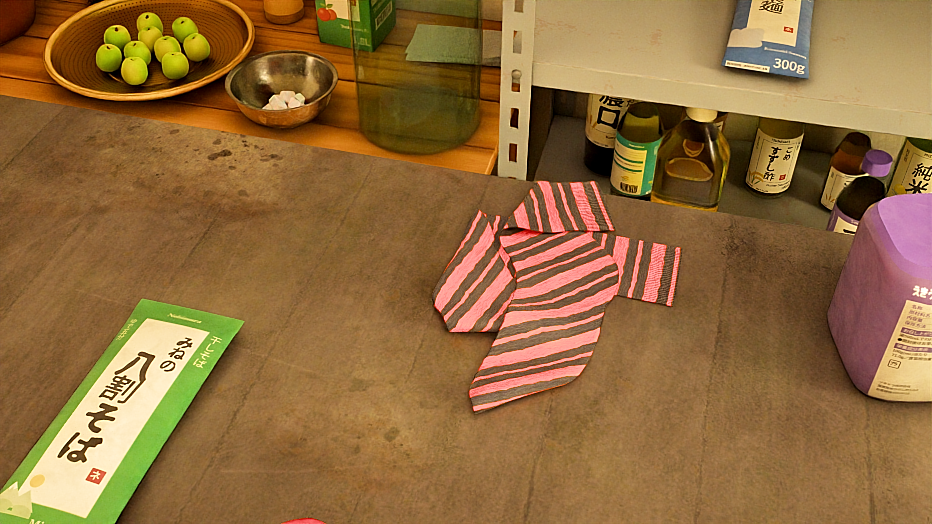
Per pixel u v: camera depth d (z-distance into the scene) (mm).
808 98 1066
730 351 801
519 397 759
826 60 1119
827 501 699
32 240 896
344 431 742
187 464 720
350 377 780
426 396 766
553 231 896
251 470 716
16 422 747
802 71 1081
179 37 1498
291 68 1407
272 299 842
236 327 801
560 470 717
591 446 732
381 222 915
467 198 940
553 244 886
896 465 721
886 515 690
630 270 865
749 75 1097
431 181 959
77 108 1047
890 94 1070
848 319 767
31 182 956
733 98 1087
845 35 1159
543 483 709
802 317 828
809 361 793
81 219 917
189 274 864
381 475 714
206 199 938
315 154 989
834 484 709
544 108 1678
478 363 791
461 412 755
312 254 883
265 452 728
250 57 1385
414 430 743
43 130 1018
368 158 985
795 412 756
